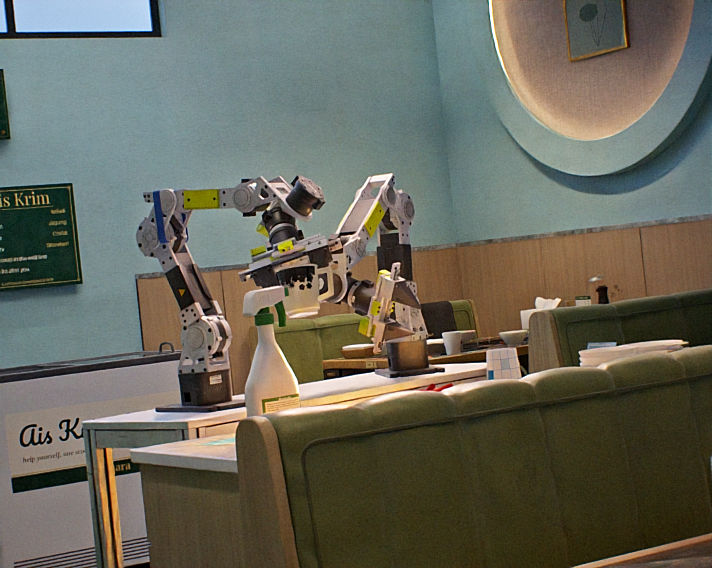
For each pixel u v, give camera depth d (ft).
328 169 25.371
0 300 22.384
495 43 25.035
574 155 23.655
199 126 24.177
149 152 23.713
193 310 10.652
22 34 22.906
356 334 24.920
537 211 24.836
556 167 24.016
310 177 25.186
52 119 22.918
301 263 10.166
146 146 23.691
